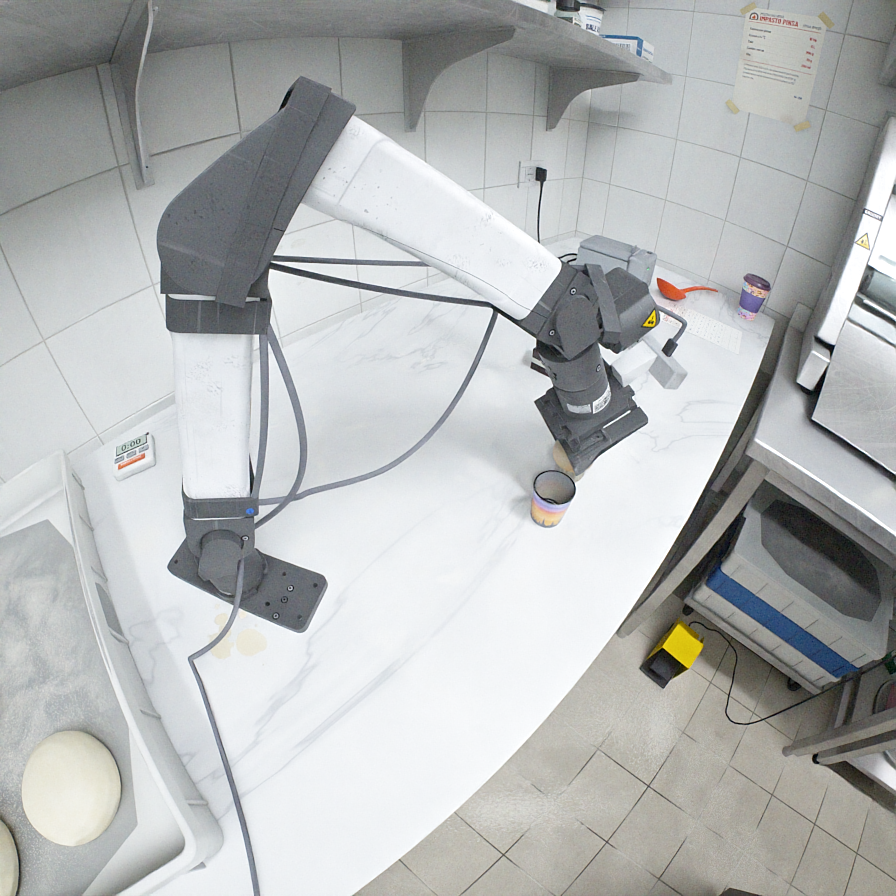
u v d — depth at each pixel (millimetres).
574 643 382
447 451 582
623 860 696
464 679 360
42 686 293
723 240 995
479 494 527
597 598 417
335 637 391
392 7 360
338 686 354
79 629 352
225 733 308
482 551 466
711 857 648
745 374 734
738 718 940
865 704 743
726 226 965
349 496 525
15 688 281
